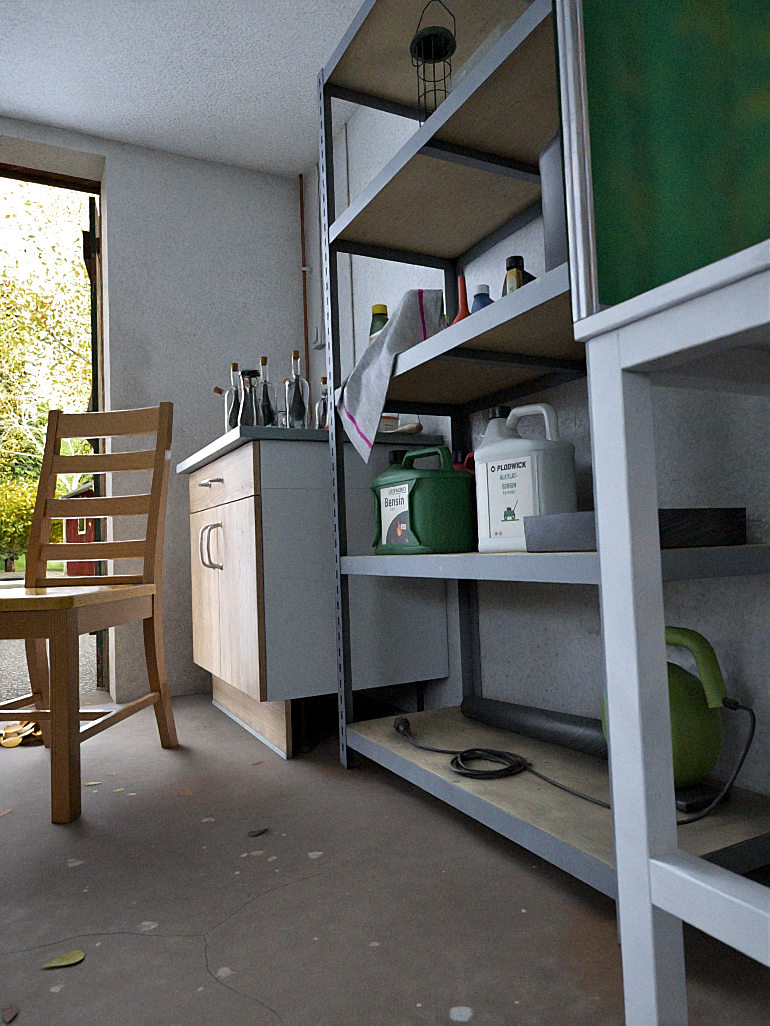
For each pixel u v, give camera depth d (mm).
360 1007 812
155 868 1194
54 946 965
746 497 1185
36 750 1965
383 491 1632
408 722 1611
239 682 1934
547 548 1111
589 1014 785
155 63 2269
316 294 2921
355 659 1891
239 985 862
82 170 2751
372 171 2441
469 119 1318
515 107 1287
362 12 1570
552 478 1275
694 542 1067
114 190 2667
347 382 1599
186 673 2673
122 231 2670
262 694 1770
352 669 1885
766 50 963
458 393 1789
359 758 1773
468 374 1593
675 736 1094
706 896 619
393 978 864
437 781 1315
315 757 1796
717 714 1116
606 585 721
